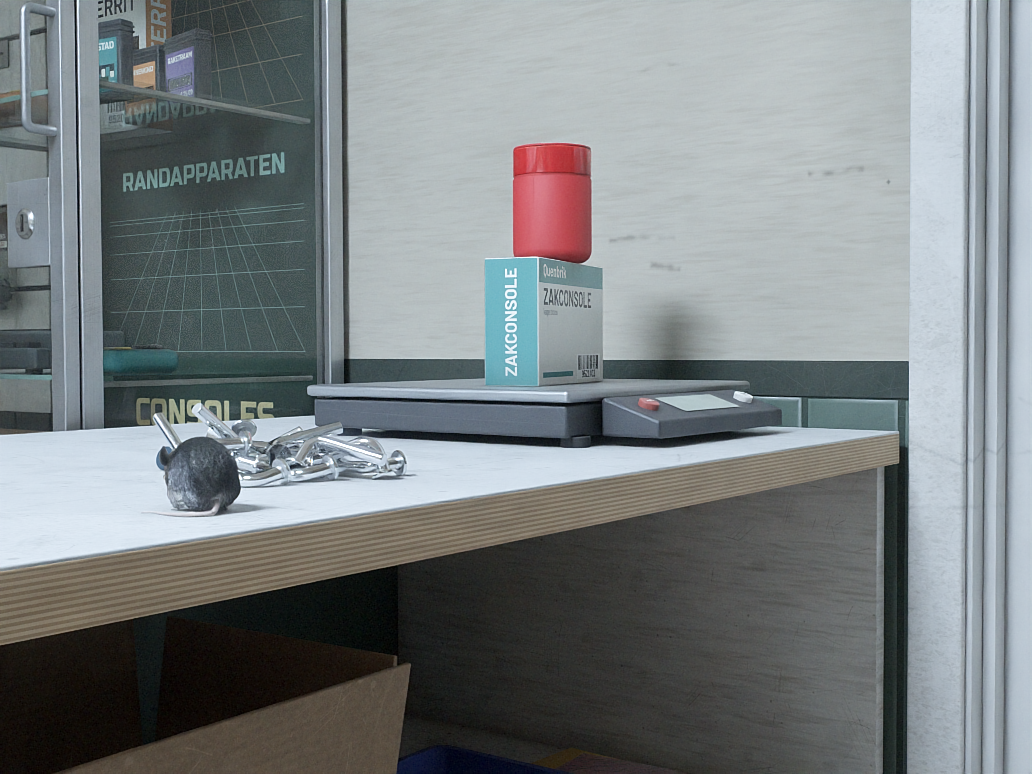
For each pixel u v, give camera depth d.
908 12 1.211
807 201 1.276
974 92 1.176
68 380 1.330
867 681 1.217
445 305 1.559
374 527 0.647
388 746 0.803
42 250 1.344
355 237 1.645
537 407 1.035
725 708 1.308
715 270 1.339
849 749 1.230
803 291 1.281
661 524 1.347
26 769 0.877
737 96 1.319
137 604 0.535
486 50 1.511
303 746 0.737
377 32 1.613
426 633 1.546
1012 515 1.223
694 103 1.349
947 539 1.190
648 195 1.385
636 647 1.370
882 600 1.220
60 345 1.330
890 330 1.229
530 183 1.163
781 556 1.266
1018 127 1.210
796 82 1.280
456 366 1.551
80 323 1.342
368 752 0.788
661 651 1.351
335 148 1.625
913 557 1.210
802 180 1.279
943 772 1.198
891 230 1.226
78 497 0.706
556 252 1.160
